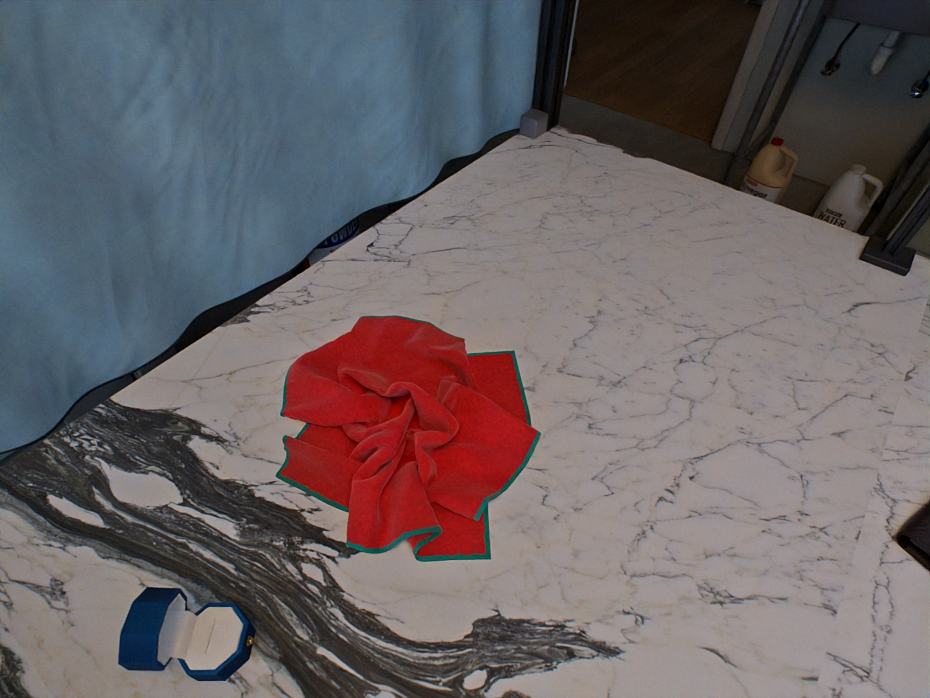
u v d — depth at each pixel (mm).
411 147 790
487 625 440
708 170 2370
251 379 605
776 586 465
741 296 715
